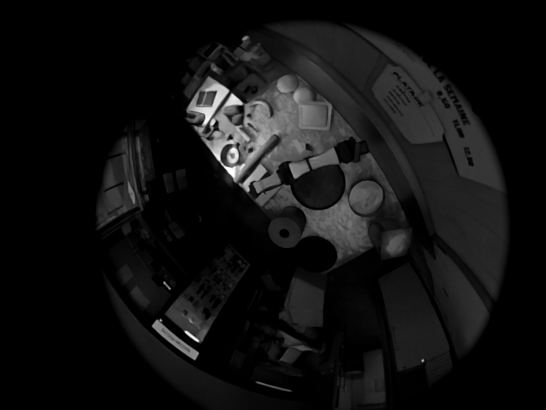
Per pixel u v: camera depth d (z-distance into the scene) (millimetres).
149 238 1209
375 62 169
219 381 844
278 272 2000
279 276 1929
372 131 466
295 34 213
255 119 703
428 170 342
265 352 1736
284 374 1812
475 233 218
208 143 801
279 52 372
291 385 1703
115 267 743
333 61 282
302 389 1676
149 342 566
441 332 787
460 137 129
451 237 386
